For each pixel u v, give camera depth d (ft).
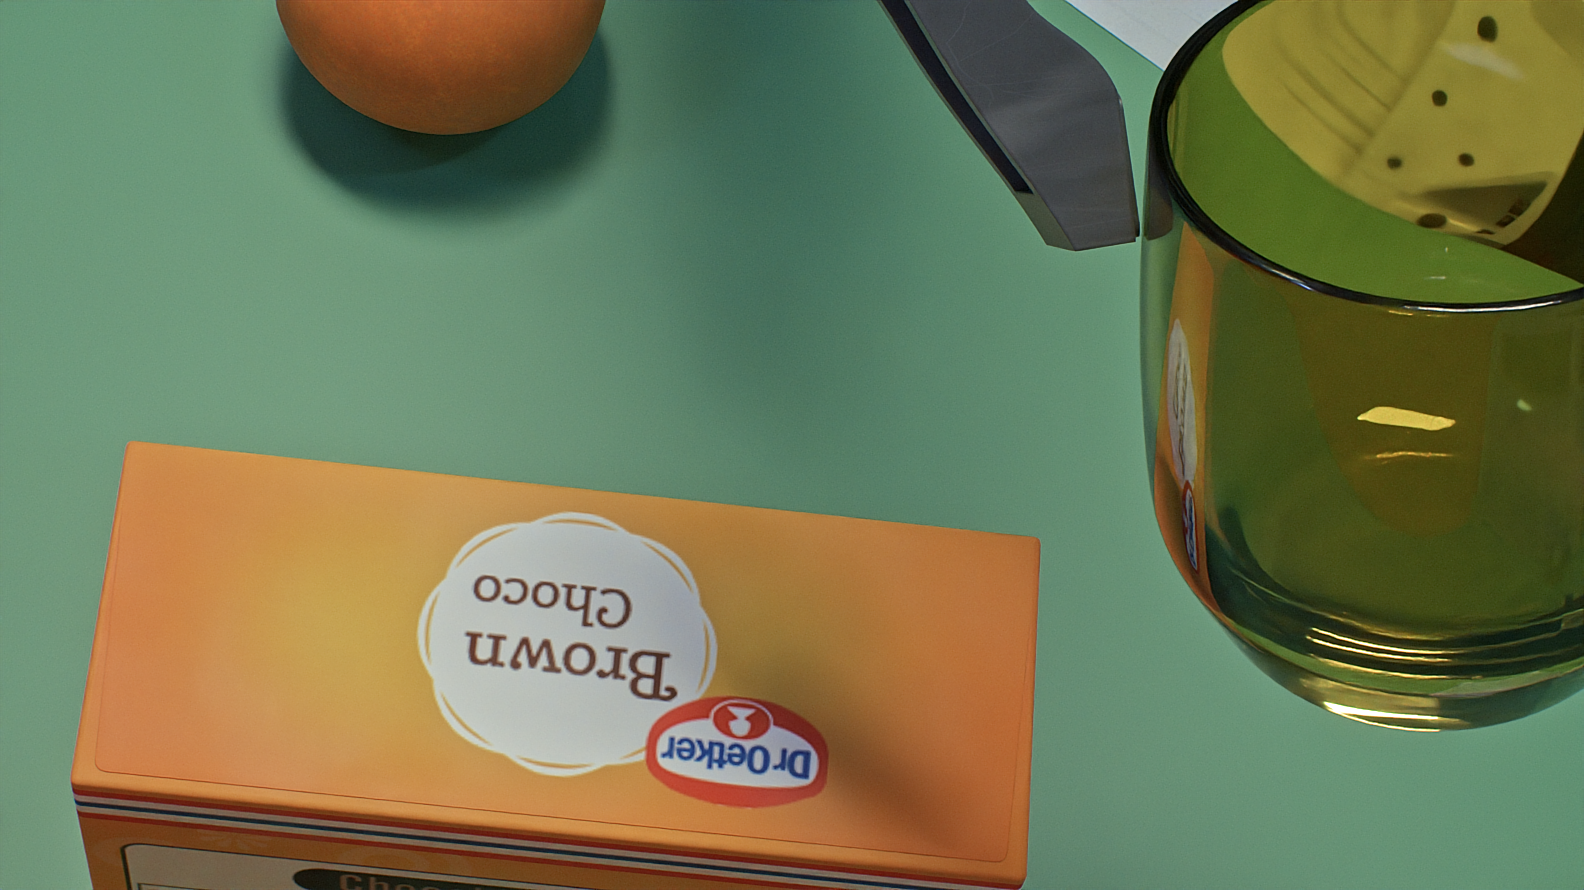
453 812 1.885
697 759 1.910
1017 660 1.953
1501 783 2.595
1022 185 1.614
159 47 2.754
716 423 2.660
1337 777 2.585
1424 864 2.562
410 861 1.941
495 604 1.937
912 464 2.661
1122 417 2.695
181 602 1.920
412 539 1.949
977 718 1.936
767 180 2.755
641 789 1.899
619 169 2.746
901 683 1.940
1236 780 2.576
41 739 2.503
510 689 1.917
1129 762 2.575
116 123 2.721
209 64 2.752
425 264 2.695
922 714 1.934
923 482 2.656
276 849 1.939
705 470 2.643
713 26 2.810
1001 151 1.612
